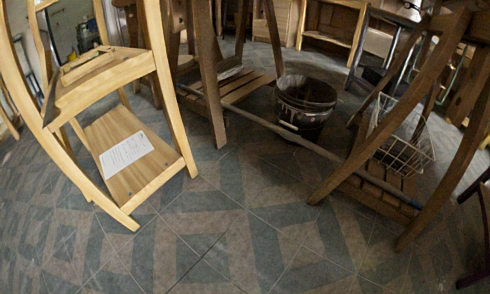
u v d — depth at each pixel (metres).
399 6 1.174
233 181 0.654
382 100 0.928
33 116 0.142
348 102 1.113
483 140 0.833
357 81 1.093
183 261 0.443
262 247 0.491
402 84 0.905
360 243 0.485
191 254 0.461
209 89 0.619
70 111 0.210
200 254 0.464
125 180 0.468
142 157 0.536
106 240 0.440
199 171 0.678
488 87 0.120
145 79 1.008
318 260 0.458
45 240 0.346
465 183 0.621
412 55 1.446
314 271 0.434
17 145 0.694
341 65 1.710
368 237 0.497
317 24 1.990
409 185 0.487
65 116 0.204
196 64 1.129
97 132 0.619
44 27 0.629
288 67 1.480
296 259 0.464
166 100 0.401
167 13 1.649
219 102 0.679
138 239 0.468
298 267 0.446
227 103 0.728
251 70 1.049
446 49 0.162
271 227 0.537
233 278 0.421
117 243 0.443
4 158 0.559
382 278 0.386
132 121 0.671
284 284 0.411
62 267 0.308
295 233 0.523
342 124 0.928
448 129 1.056
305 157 0.748
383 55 1.504
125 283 0.357
